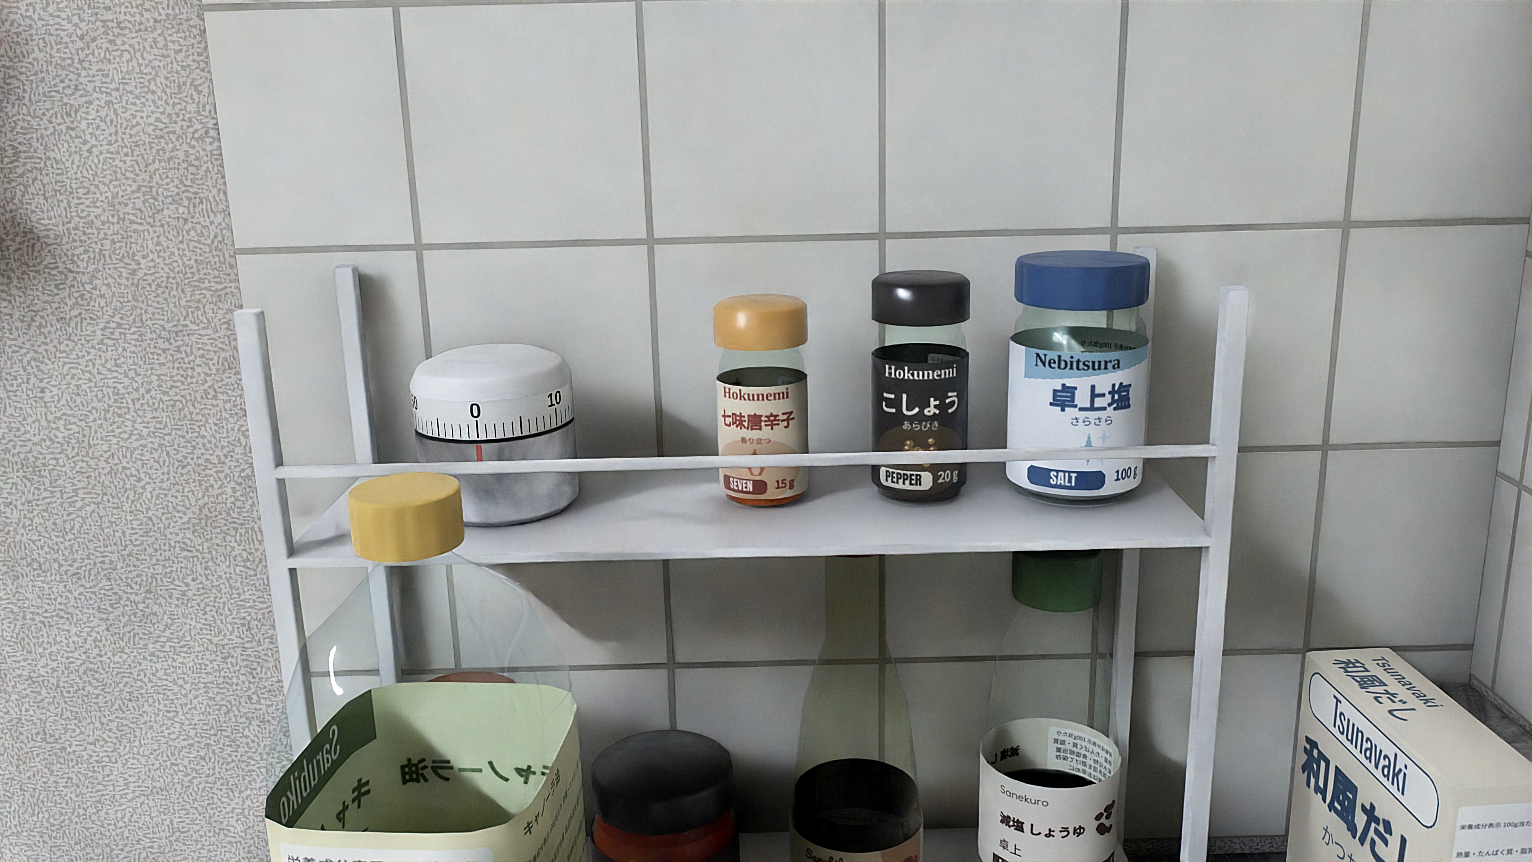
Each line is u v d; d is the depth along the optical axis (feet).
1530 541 1.816
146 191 1.784
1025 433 1.614
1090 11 1.721
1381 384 1.860
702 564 1.929
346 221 1.790
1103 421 1.569
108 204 1.788
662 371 1.849
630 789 1.717
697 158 1.770
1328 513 1.912
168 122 1.759
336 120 1.754
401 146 1.763
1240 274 1.817
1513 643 1.863
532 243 1.800
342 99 1.746
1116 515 1.582
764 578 1.935
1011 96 1.750
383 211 1.787
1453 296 1.827
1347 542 1.925
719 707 1.991
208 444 1.881
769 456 1.476
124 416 1.869
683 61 1.736
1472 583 1.943
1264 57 1.738
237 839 2.055
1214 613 1.527
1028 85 1.746
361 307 1.798
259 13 1.716
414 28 1.723
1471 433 1.881
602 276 1.813
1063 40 1.731
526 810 1.225
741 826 2.047
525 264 1.807
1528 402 1.813
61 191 1.783
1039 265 1.556
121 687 1.983
